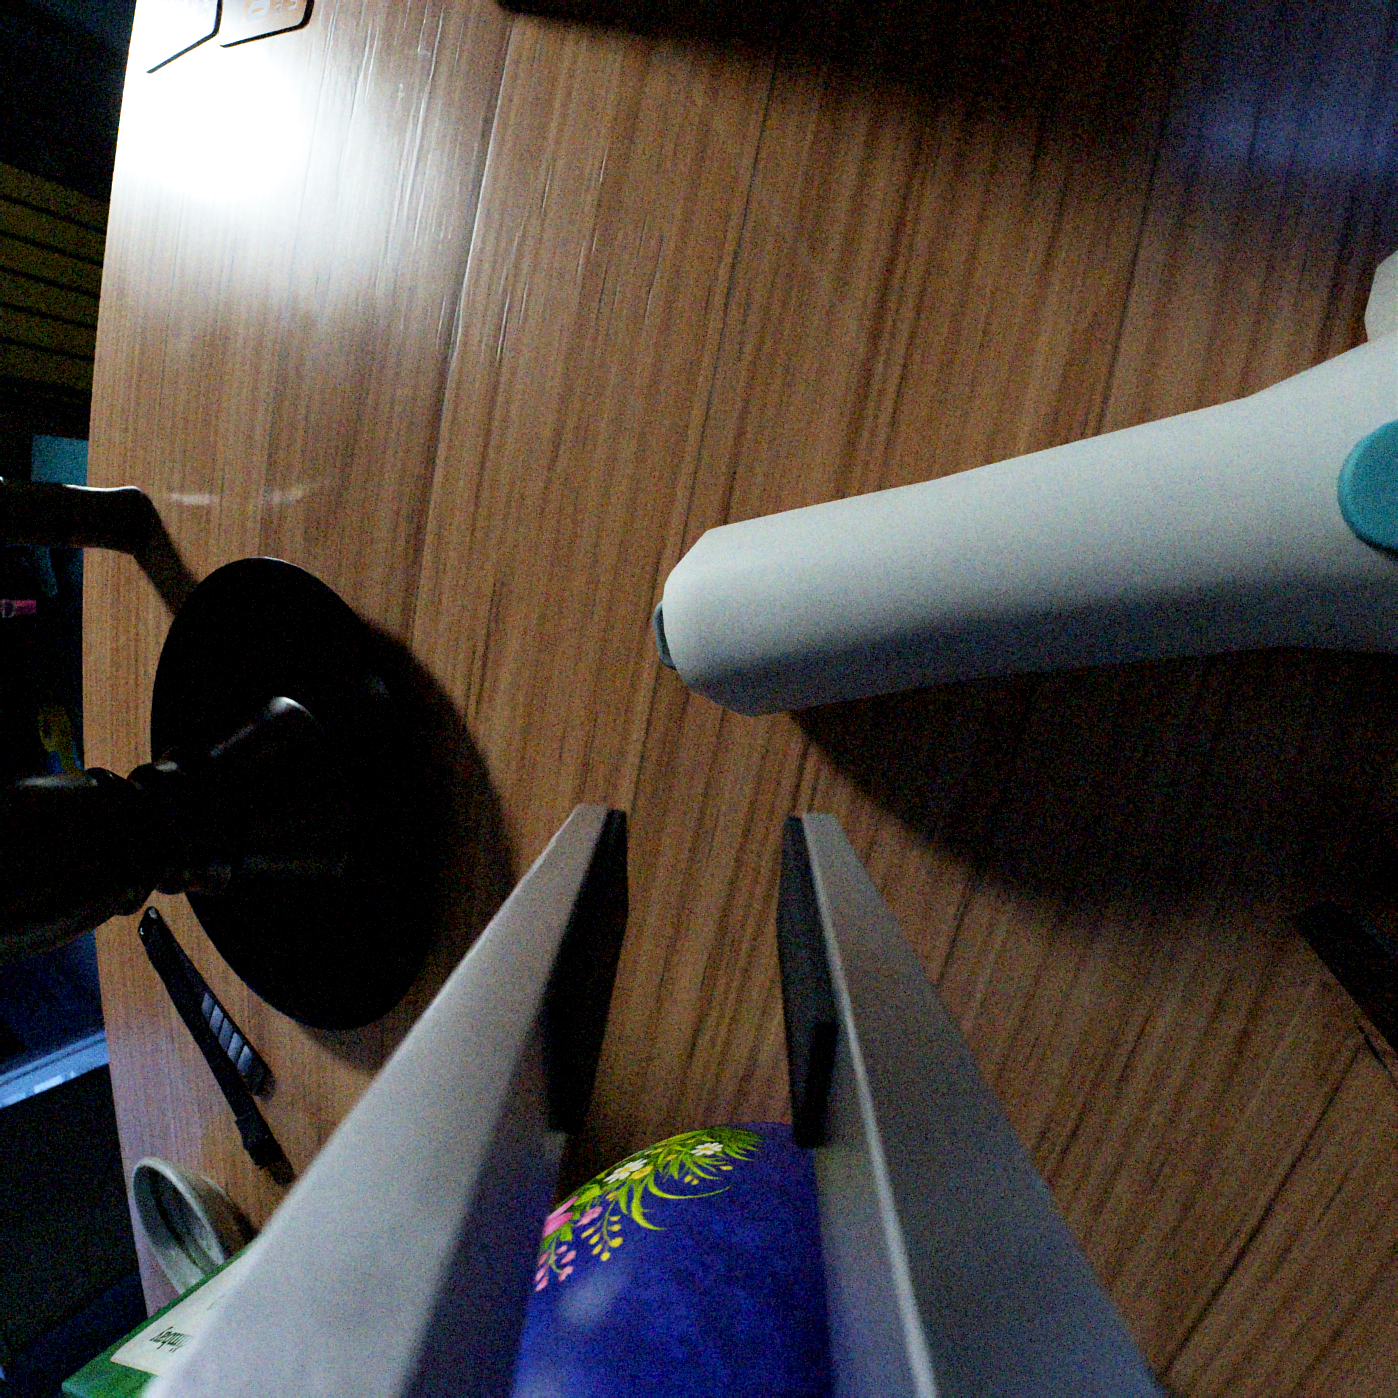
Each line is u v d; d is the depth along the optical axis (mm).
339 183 200
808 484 151
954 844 147
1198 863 126
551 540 181
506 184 174
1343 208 102
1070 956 139
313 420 216
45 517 232
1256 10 102
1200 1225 132
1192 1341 134
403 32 183
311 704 229
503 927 59
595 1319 100
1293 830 118
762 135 144
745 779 166
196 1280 325
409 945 211
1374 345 82
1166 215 114
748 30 141
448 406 191
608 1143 200
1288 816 119
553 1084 55
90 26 1175
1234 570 89
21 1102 1328
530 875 67
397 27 184
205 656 250
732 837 169
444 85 179
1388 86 96
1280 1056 123
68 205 1359
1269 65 103
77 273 1439
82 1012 2533
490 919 207
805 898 67
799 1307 104
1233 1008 126
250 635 238
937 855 149
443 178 183
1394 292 89
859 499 123
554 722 188
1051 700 135
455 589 197
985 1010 148
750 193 147
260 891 258
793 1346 98
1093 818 134
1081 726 133
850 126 136
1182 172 112
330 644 217
